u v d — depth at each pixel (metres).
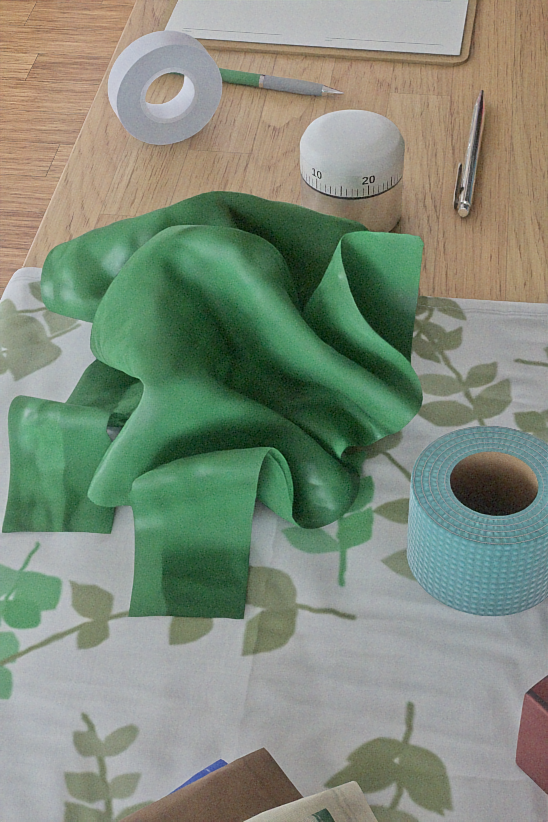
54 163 2.434
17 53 2.703
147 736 0.606
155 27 1.043
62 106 2.564
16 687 0.625
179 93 0.931
